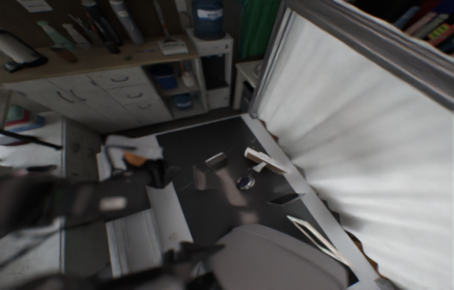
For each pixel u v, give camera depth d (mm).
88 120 1345
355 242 863
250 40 1223
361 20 285
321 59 417
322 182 639
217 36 1071
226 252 231
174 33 1171
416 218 382
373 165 418
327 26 322
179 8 1035
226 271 193
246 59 1633
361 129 401
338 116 444
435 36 1160
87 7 838
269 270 200
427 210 359
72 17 898
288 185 731
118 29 1043
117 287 147
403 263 480
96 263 958
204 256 195
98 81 1024
